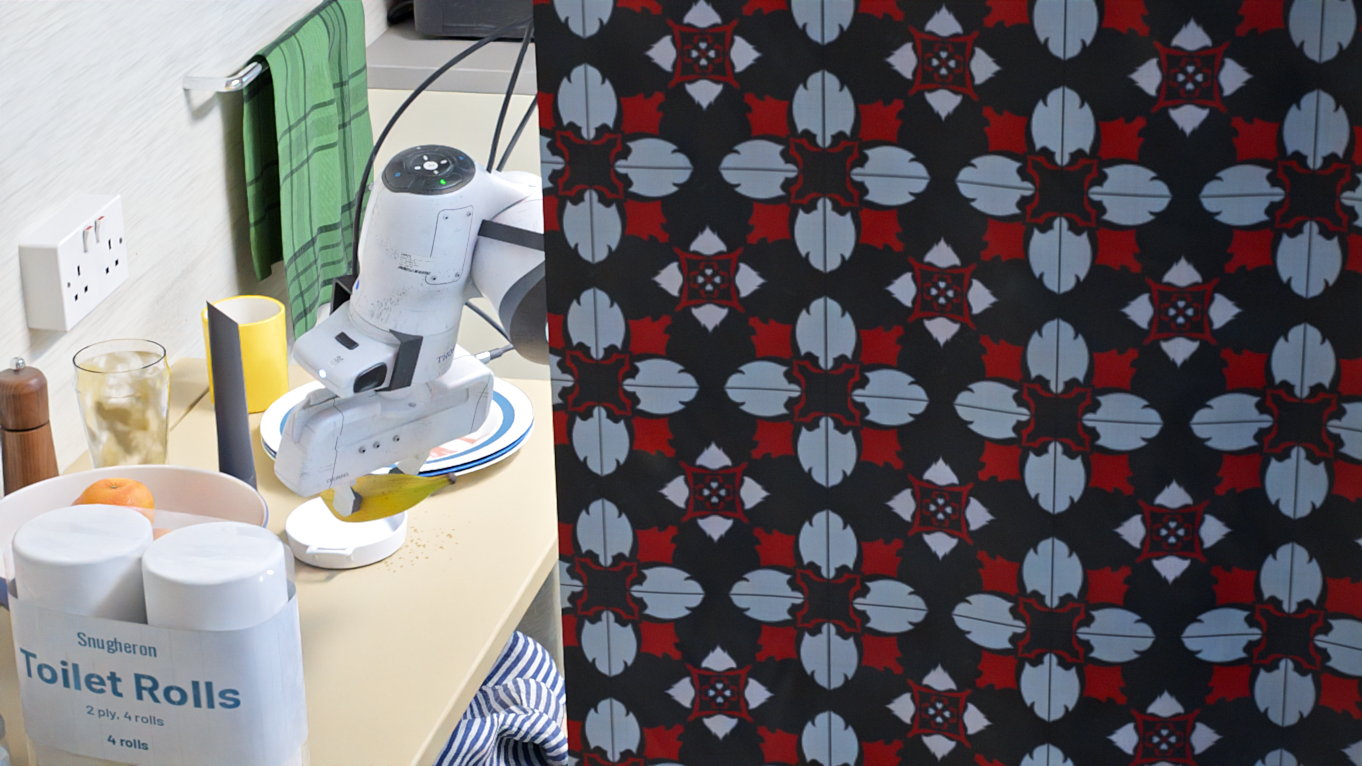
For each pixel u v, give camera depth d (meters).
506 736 2.895
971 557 1.513
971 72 1.418
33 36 2.733
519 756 2.917
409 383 2.360
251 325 2.932
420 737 2.357
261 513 2.537
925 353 1.482
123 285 2.966
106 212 2.818
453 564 2.643
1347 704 1.498
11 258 2.717
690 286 1.494
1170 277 1.428
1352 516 1.460
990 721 1.543
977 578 1.516
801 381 1.504
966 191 1.442
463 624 2.535
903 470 1.509
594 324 1.512
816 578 1.545
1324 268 1.421
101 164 2.897
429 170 2.298
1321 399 1.446
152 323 3.043
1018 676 1.526
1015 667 1.525
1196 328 1.437
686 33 1.444
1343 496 1.459
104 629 2.210
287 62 3.177
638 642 1.576
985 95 1.419
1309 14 1.376
